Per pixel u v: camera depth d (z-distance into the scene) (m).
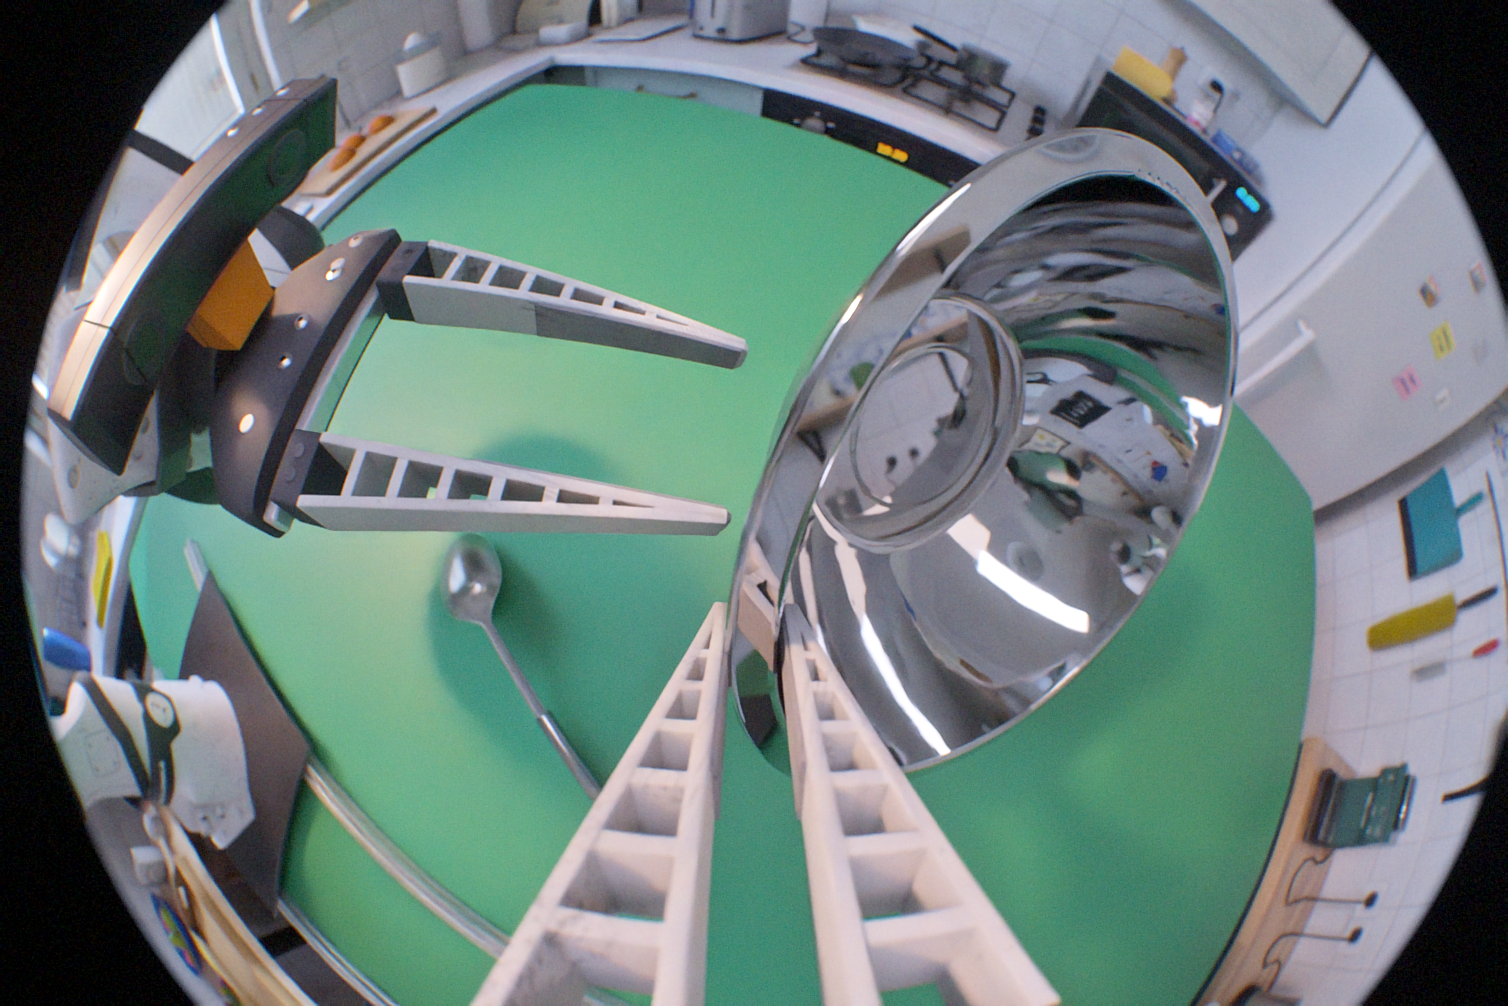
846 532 0.251
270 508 0.075
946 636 0.261
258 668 0.246
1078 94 0.661
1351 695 0.476
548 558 0.350
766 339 0.437
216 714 0.194
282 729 0.235
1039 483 0.267
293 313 0.081
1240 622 0.409
